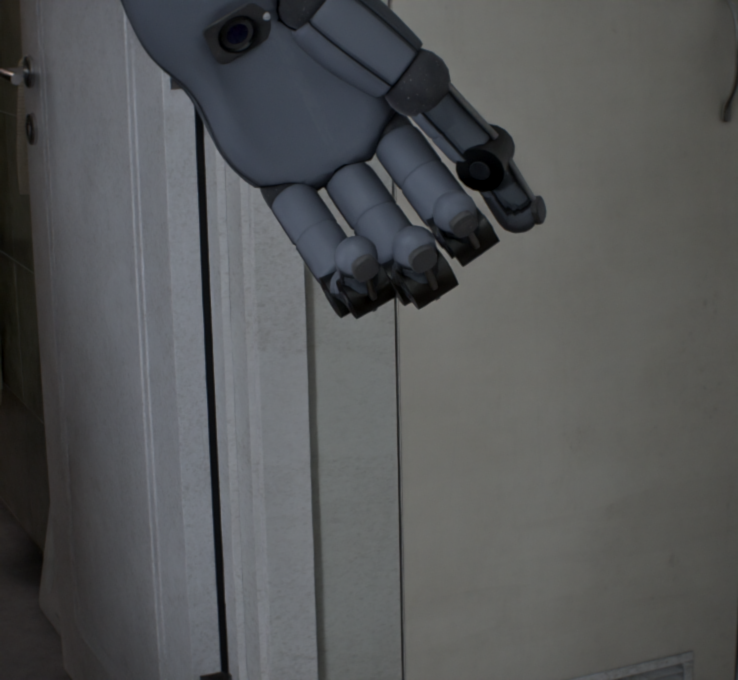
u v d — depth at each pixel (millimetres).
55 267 2638
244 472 2063
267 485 2035
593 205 2165
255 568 2066
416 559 2157
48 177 2613
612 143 2159
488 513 2188
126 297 2281
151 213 2134
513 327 2150
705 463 2317
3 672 2938
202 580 2184
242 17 451
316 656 2108
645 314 2229
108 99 2259
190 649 2197
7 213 3481
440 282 438
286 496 2048
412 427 2118
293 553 2067
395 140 475
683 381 2275
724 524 2352
